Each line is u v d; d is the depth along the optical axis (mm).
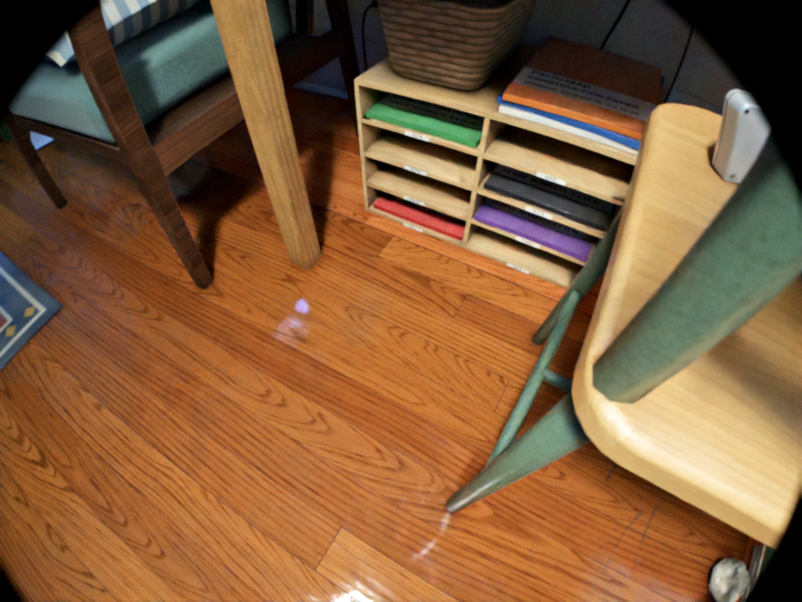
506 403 650
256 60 475
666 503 552
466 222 781
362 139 756
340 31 795
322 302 776
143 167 565
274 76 514
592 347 194
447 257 828
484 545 538
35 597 493
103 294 811
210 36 614
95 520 564
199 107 636
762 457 155
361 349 715
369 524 559
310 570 529
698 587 483
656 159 273
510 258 809
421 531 552
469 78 591
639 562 512
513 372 680
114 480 599
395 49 606
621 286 209
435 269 811
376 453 614
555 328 519
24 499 578
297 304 775
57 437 639
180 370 704
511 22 563
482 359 696
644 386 151
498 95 614
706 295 97
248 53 460
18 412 666
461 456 607
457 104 599
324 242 864
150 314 776
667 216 238
